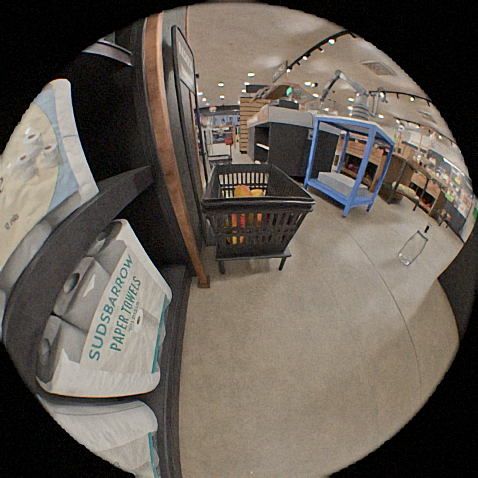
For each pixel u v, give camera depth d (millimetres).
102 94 135
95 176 301
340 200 962
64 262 88
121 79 125
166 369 264
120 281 201
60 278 81
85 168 120
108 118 193
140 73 118
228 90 3849
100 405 90
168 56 158
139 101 169
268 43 848
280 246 549
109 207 161
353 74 954
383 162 1217
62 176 83
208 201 367
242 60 1592
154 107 165
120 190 181
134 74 115
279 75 1100
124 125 222
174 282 462
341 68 958
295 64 1455
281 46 876
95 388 83
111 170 302
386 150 1057
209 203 360
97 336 125
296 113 959
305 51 847
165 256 586
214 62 1651
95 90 116
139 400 189
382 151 1105
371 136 488
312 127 1043
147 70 103
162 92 151
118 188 176
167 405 202
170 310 388
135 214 425
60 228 89
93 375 90
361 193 996
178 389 278
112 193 164
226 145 6363
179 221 366
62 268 85
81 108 135
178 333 371
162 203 368
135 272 250
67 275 89
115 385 118
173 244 536
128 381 148
